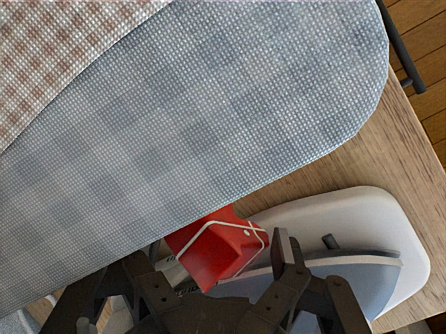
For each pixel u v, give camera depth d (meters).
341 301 0.192
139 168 0.128
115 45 0.115
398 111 0.313
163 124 0.122
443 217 0.339
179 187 0.128
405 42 1.018
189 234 0.235
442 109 1.063
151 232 0.135
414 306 0.372
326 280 0.205
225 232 0.230
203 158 0.124
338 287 0.201
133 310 0.198
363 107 0.113
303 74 0.112
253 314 0.170
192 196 0.129
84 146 0.127
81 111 0.123
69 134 0.126
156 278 0.187
